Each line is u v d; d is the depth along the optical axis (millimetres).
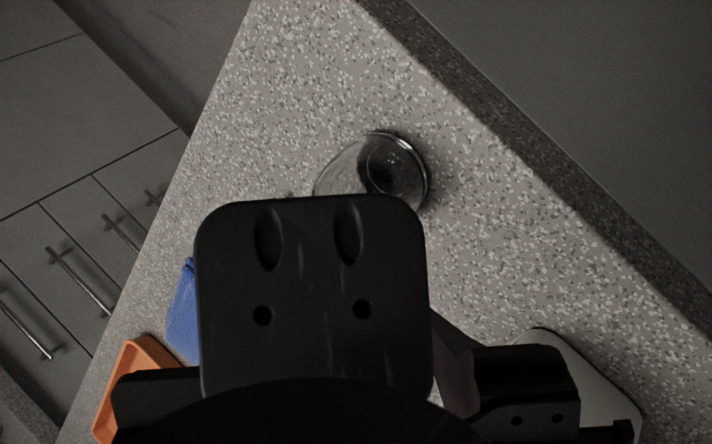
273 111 474
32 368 1311
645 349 399
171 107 1907
